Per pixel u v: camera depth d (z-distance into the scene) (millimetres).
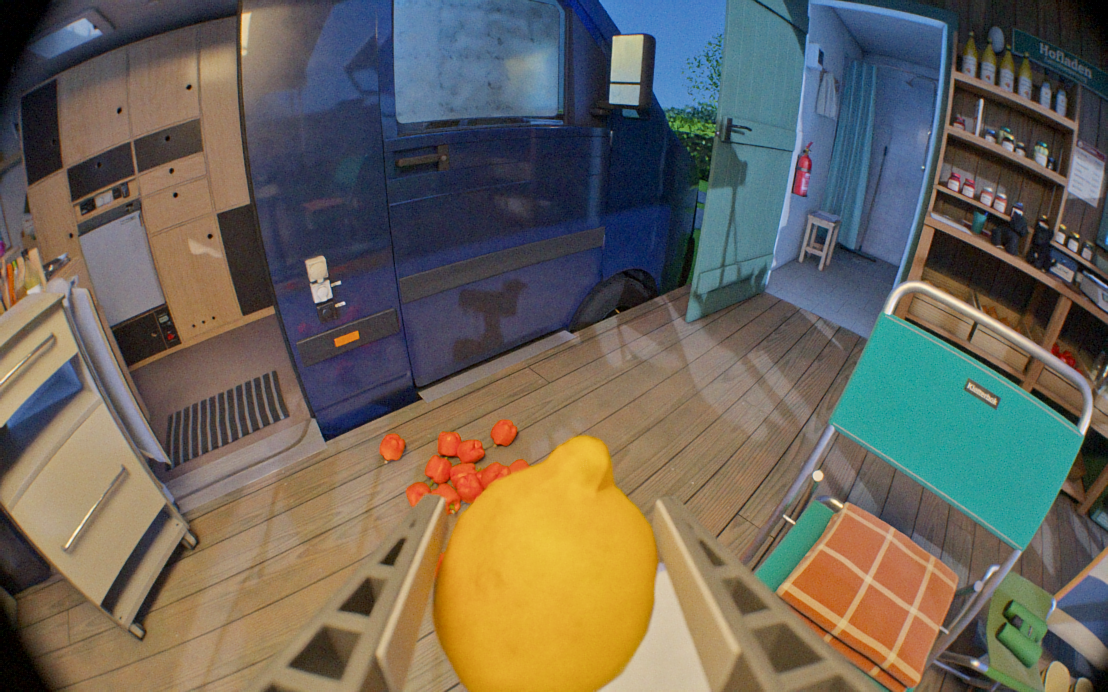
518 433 1495
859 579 482
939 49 2022
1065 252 1010
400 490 1231
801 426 1563
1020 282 1368
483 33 1242
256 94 802
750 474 1351
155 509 728
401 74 1130
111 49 876
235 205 1748
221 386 1559
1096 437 995
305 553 978
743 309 2459
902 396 564
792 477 1332
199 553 868
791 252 3305
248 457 1242
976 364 474
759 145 1909
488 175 1456
